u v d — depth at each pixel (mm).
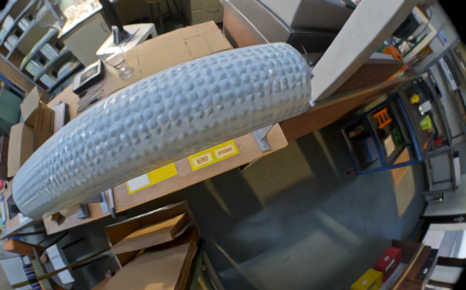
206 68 141
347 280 1068
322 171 1303
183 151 167
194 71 140
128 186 458
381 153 832
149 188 461
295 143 1346
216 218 1205
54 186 125
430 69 633
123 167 149
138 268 618
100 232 1124
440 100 682
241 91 145
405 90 571
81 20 708
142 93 134
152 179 466
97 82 538
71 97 523
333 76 264
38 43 667
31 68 796
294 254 1151
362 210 1233
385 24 94
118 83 532
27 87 885
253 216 1215
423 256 463
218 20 1518
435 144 889
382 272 867
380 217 1214
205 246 1083
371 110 815
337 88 325
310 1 221
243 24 467
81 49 1011
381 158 844
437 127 893
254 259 1141
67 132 126
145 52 567
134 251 852
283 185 1270
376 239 1159
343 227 1199
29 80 891
